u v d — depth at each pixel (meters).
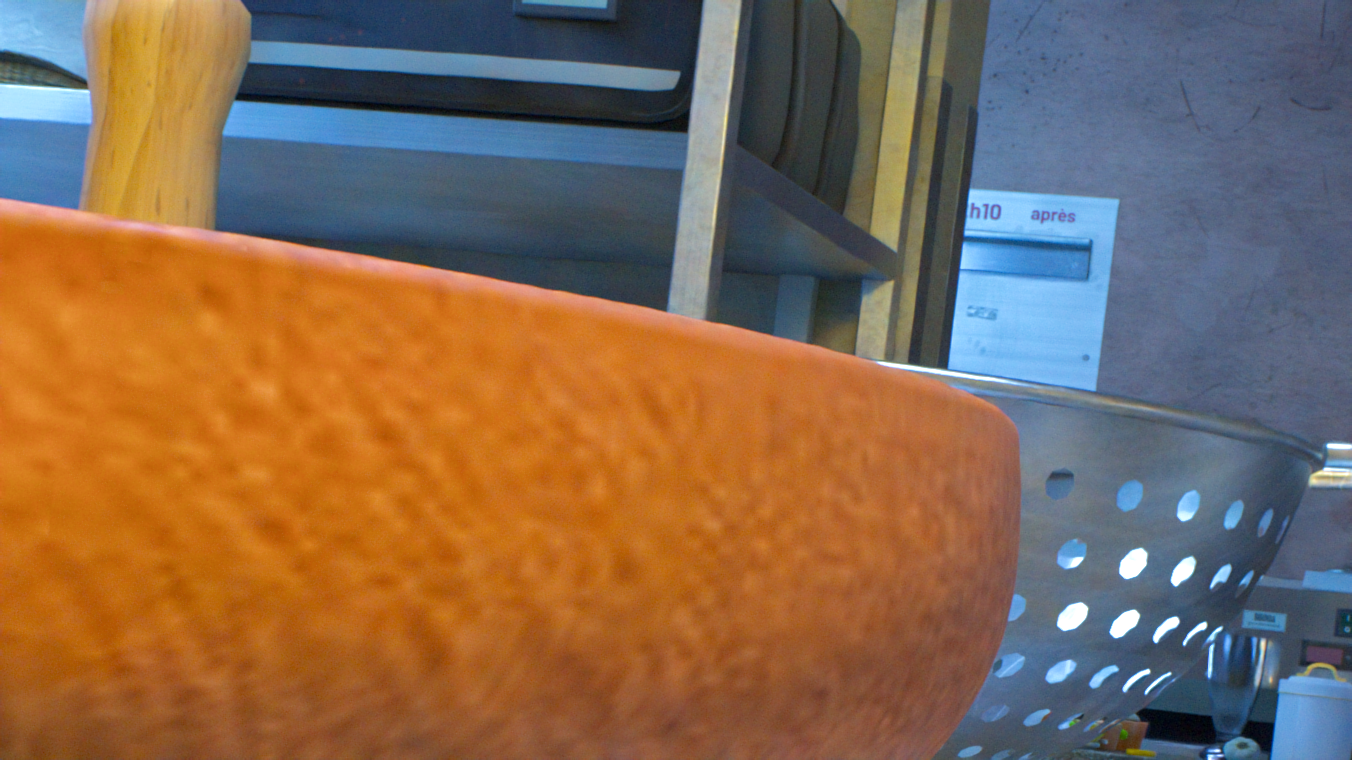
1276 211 5.220
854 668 0.336
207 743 0.296
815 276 2.710
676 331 0.309
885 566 0.335
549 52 2.249
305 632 0.292
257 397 0.286
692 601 0.313
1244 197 5.235
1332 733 4.670
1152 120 5.278
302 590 0.290
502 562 0.298
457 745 0.306
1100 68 5.303
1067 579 0.668
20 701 0.289
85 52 0.654
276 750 0.299
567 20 2.246
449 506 0.294
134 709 0.292
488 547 0.297
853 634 0.333
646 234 2.561
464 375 0.294
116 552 0.284
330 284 0.289
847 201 2.732
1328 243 5.196
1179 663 0.721
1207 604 0.704
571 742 0.313
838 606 0.329
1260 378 5.226
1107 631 0.685
